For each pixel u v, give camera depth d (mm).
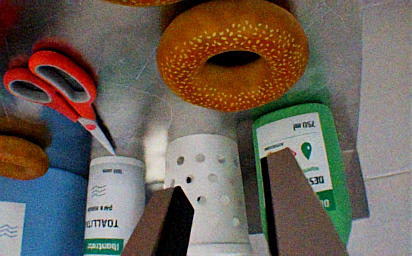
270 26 173
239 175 372
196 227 320
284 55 189
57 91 266
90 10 192
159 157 437
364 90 487
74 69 233
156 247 68
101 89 277
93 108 307
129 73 257
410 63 468
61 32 208
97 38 216
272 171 74
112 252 370
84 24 203
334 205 260
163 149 411
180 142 372
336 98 304
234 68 241
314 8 196
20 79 236
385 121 454
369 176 435
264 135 318
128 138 376
